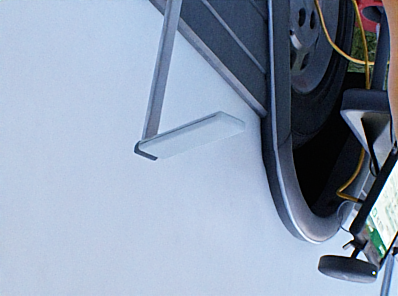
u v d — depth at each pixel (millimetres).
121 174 1192
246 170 1562
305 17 1959
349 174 2065
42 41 1011
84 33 1085
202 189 1414
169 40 1033
